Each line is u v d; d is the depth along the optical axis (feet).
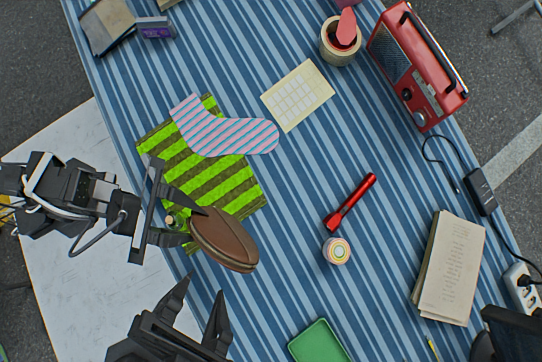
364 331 2.242
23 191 1.439
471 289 2.116
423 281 2.149
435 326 2.235
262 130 2.412
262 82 2.462
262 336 2.249
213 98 2.440
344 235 2.324
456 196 2.346
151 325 1.195
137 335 1.199
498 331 1.874
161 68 2.490
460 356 2.201
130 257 1.533
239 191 2.357
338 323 2.253
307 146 2.402
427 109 2.142
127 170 2.399
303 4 2.541
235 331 2.256
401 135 2.404
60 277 2.857
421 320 2.242
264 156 2.396
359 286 2.281
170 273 2.857
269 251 2.318
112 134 2.433
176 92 2.464
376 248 2.310
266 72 2.473
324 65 2.473
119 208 1.248
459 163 2.374
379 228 2.327
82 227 2.882
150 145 2.405
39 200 1.386
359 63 2.474
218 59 2.490
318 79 2.456
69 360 2.762
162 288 2.842
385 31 2.100
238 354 2.235
